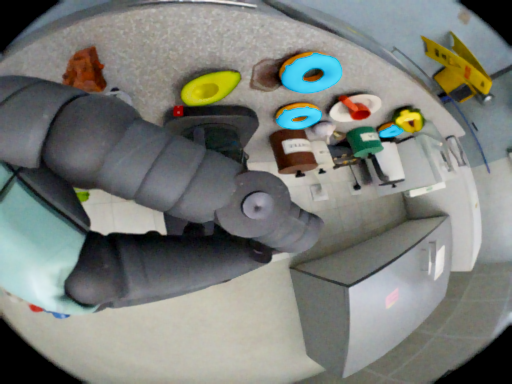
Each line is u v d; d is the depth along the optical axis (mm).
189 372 322
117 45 110
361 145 496
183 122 299
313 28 147
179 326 451
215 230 97
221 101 306
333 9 449
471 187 692
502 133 716
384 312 388
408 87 268
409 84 256
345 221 824
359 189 869
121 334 336
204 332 470
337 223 804
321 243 746
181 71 203
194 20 110
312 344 488
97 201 501
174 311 474
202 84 227
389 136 525
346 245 798
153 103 264
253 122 346
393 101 337
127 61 147
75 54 79
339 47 176
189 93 224
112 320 357
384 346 344
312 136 546
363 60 202
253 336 518
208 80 207
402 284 446
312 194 793
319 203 800
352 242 815
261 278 625
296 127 402
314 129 447
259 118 395
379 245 681
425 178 576
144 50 138
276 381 390
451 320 457
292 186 778
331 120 442
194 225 104
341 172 905
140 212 551
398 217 996
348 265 545
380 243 707
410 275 473
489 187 1030
